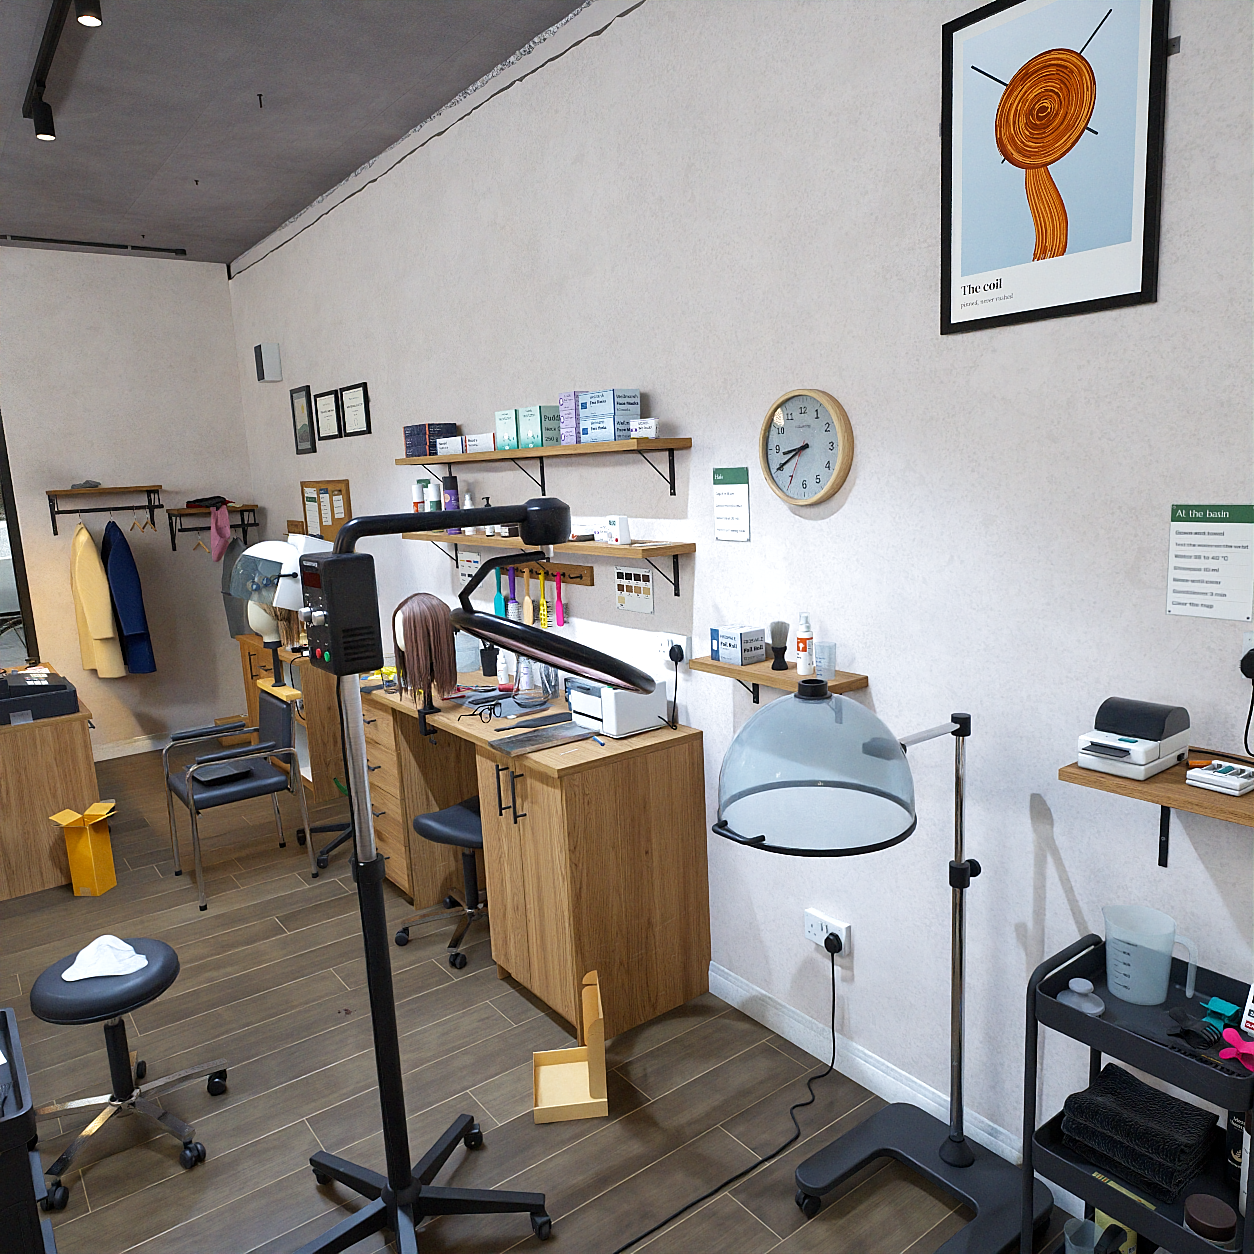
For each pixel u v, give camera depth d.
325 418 5.331
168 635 6.475
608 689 3.000
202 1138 2.612
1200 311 1.743
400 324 4.423
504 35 3.255
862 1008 2.674
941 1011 2.451
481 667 4.219
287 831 4.863
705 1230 2.217
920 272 2.196
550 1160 2.465
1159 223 1.771
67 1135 2.652
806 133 2.400
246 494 6.677
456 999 3.239
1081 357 1.928
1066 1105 1.815
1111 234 1.836
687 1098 2.678
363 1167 2.316
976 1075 2.391
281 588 4.119
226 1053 2.996
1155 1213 1.605
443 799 3.927
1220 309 1.716
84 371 6.018
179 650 6.526
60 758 4.280
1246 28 1.625
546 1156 2.480
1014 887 2.227
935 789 2.368
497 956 3.295
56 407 5.949
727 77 2.586
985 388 2.107
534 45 3.307
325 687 5.223
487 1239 2.222
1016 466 2.074
